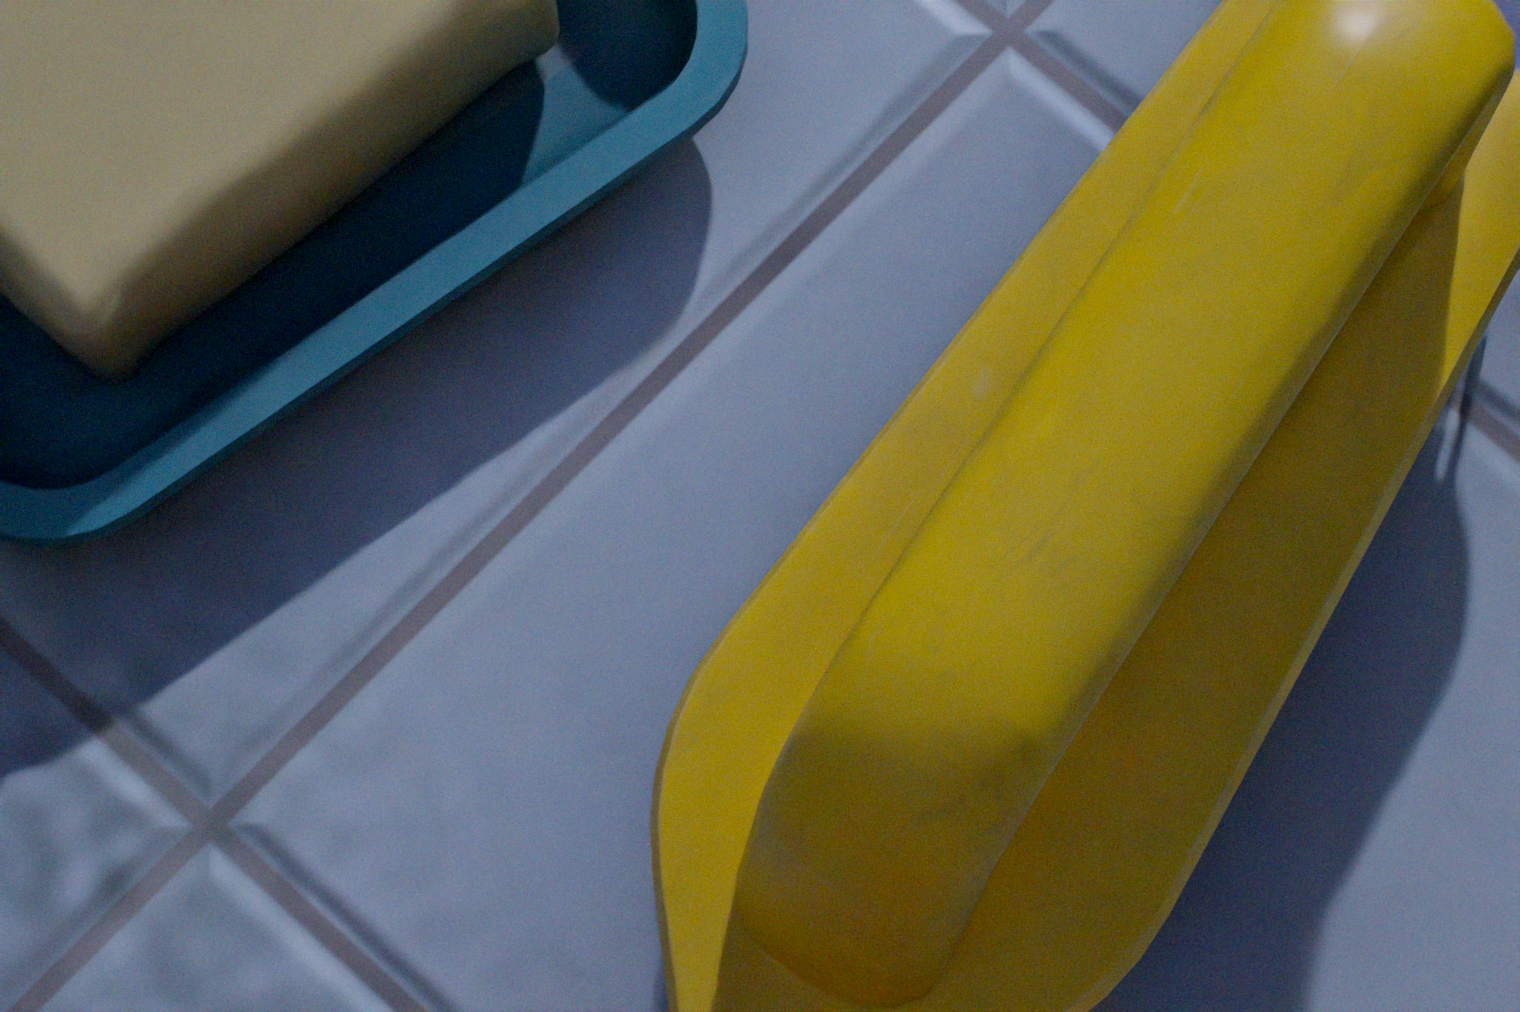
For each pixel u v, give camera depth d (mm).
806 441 488
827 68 503
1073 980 432
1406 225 416
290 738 477
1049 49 504
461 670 480
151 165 464
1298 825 473
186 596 483
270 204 469
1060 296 456
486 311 494
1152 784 439
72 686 479
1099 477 400
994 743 394
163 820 474
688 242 496
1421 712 477
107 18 469
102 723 478
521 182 494
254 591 483
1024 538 398
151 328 476
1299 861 472
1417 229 458
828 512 449
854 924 411
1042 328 455
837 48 504
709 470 487
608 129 484
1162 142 462
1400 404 452
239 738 477
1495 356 491
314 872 472
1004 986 432
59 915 471
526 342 492
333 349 475
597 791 475
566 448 488
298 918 471
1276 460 450
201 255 468
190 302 477
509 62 491
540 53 494
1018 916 434
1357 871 472
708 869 436
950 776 394
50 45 468
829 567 446
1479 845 472
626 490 486
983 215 497
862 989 426
